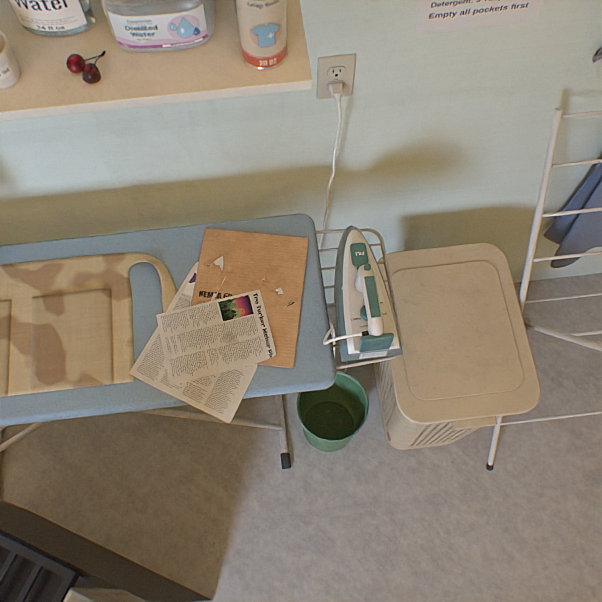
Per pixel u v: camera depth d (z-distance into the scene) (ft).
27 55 3.225
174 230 4.805
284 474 7.053
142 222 5.687
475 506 6.903
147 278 4.670
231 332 4.500
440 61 4.316
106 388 4.383
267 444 7.171
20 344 4.501
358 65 4.265
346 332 4.357
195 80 3.154
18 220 5.445
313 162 5.173
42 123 4.425
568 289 7.773
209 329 4.509
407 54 4.225
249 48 3.069
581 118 5.046
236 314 4.547
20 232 5.614
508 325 5.468
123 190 5.227
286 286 4.620
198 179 5.206
